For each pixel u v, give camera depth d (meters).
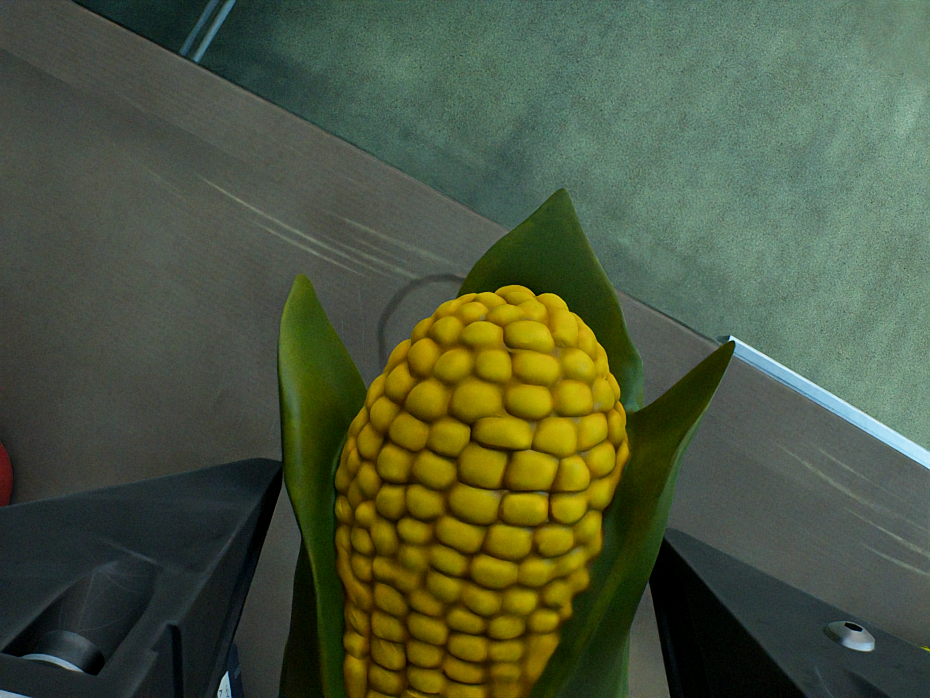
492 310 0.089
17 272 0.396
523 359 0.083
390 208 0.403
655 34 1.321
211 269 0.400
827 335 1.327
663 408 0.098
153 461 0.398
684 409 0.092
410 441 0.085
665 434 0.090
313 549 0.090
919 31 1.341
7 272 0.396
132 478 0.397
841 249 1.330
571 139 1.314
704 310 1.318
